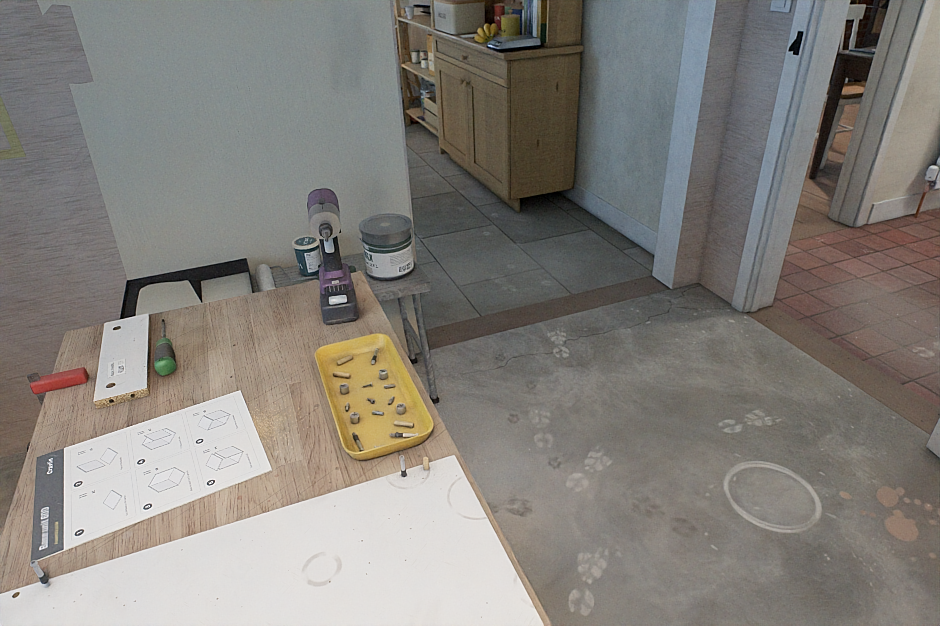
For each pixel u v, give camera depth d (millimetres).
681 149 2581
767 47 2248
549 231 3458
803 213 3525
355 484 849
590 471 1920
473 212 3736
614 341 2515
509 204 3786
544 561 1653
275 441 928
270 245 2065
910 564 1602
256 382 1055
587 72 3375
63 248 1840
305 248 1966
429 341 2567
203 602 686
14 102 1628
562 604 1546
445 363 2433
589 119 3461
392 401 987
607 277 2977
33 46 1586
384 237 1894
